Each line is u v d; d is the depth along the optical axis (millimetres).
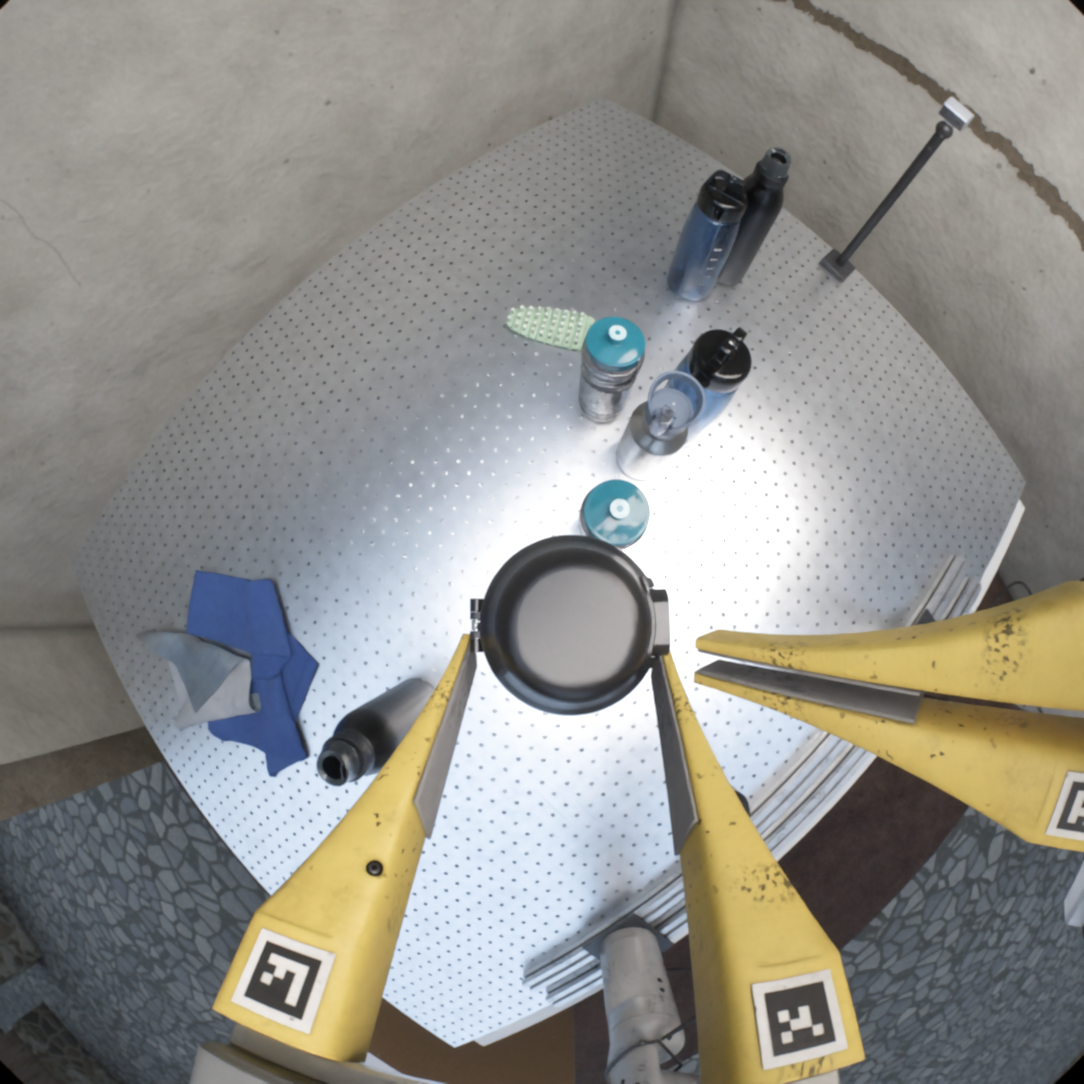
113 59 217
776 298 650
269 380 668
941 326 943
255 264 731
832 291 650
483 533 618
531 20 594
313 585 619
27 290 363
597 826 559
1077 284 479
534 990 492
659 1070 239
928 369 625
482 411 641
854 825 1214
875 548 591
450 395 647
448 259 681
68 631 893
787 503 606
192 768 588
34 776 701
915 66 438
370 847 74
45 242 340
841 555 592
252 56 368
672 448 494
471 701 590
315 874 66
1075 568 902
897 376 625
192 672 598
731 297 652
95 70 210
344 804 575
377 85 567
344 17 400
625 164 701
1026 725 58
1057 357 645
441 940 538
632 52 817
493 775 575
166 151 402
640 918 504
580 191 693
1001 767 55
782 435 619
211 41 301
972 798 59
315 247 814
